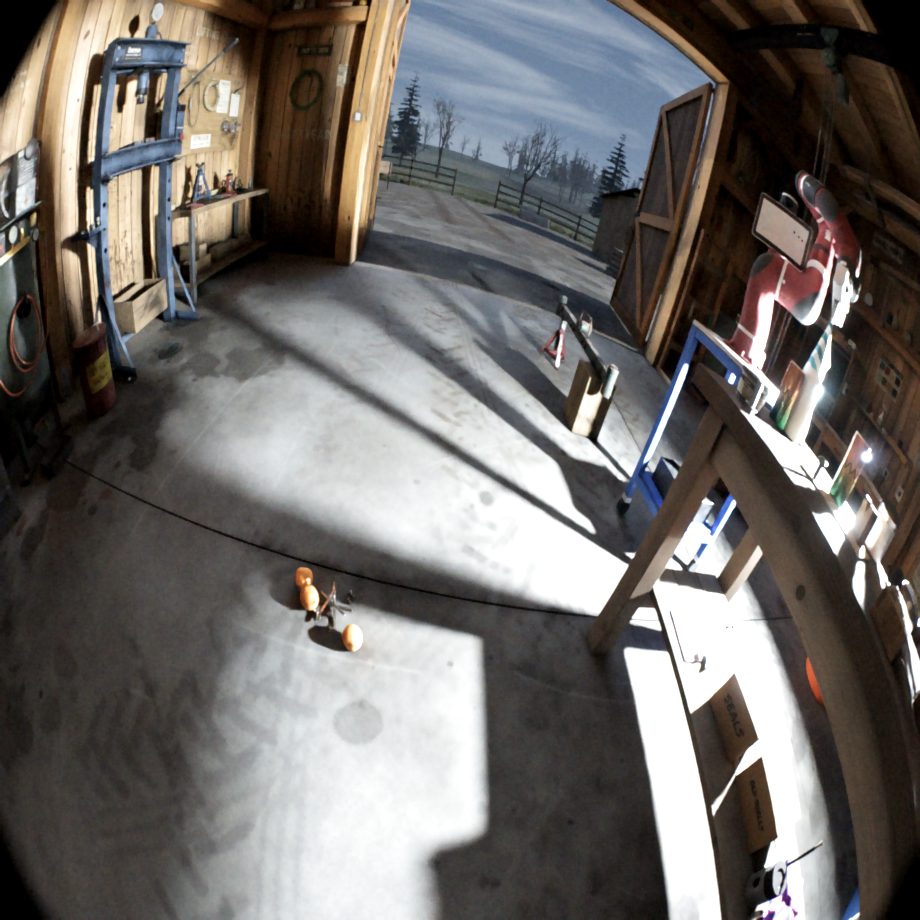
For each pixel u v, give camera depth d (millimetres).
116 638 619
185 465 1130
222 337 1835
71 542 681
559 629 1134
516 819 709
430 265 3934
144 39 545
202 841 442
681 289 3280
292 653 851
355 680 862
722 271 3251
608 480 1824
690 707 678
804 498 391
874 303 1631
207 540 970
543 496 1587
